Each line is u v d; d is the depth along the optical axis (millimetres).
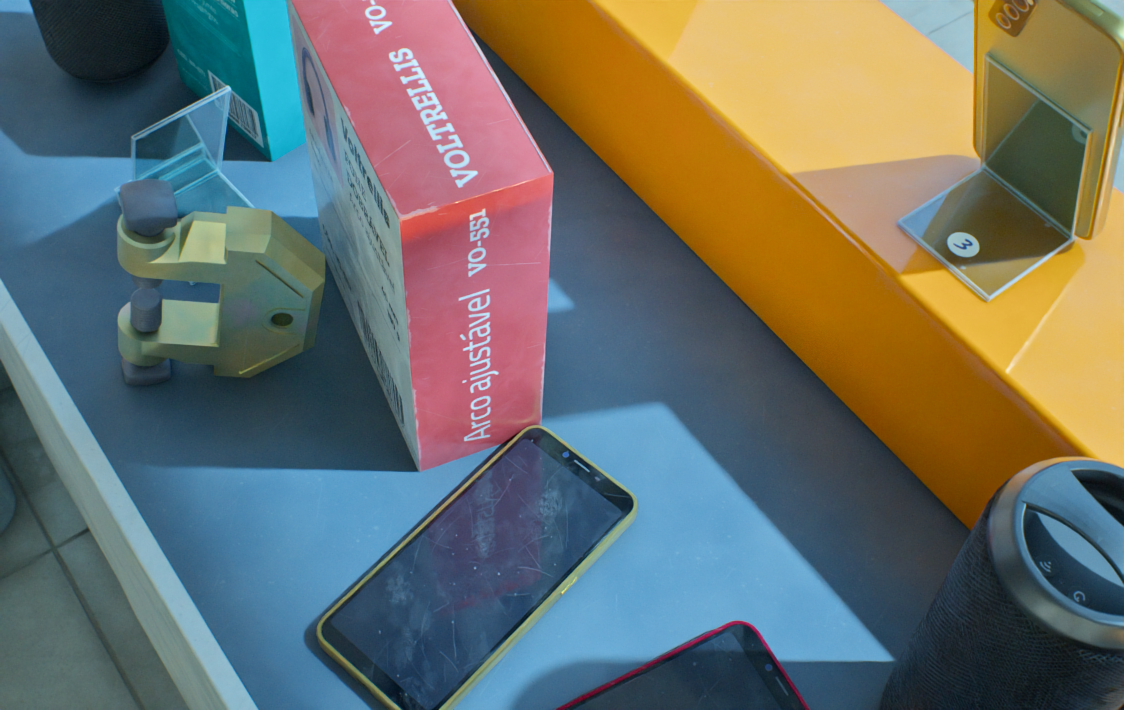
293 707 612
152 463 686
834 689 627
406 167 555
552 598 639
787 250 700
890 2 1807
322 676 621
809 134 690
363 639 624
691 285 770
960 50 1753
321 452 694
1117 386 601
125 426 699
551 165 823
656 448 703
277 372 723
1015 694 482
